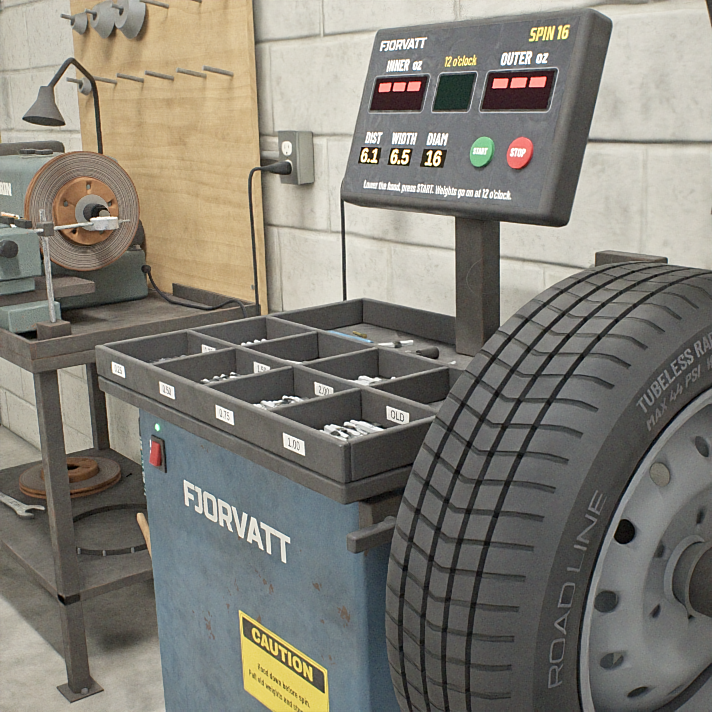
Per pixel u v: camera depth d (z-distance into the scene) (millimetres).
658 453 1035
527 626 878
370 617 1177
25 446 4008
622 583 1007
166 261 2742
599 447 887
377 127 1598
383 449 1105
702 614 1079
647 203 1572
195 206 2570
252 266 2406
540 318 1007
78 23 2845
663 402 923
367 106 1625
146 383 1416
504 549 883
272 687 1363
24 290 2265
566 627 893
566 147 1318
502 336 1011
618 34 1561
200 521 1448
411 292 2049
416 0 1897
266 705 1385
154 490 1552
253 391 1357
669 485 1027
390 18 1961
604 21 1321
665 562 1068
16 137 3594
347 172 1640
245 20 2257
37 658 2466
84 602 2739
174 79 2546
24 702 2283
